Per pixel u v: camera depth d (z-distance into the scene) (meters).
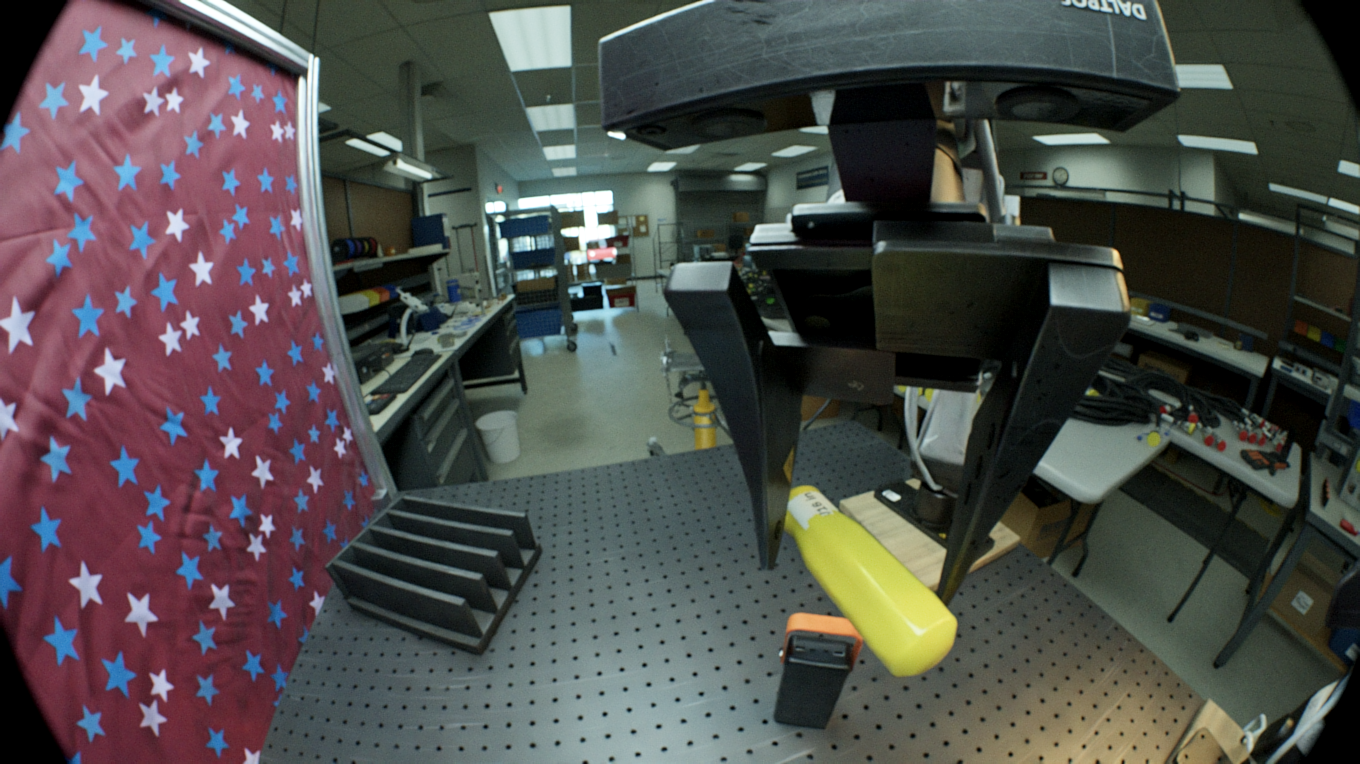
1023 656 0.326
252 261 0.375
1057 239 3.060
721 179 10.728
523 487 0.731
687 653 0.409
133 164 0.144
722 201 11.309
